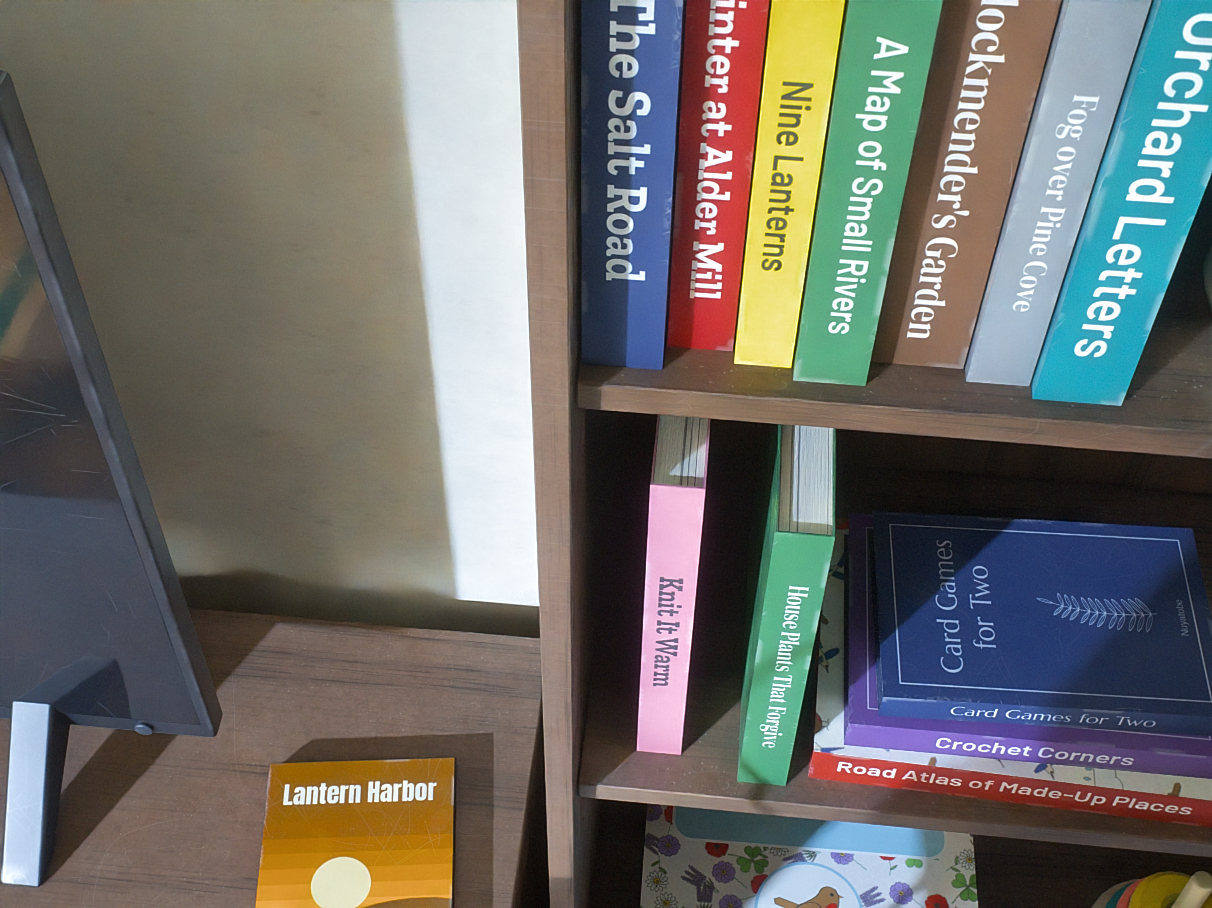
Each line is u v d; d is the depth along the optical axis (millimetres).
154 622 1016
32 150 744
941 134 584
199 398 1141
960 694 888
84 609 1012
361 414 1136
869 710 904
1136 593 932
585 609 882
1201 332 690
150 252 1034
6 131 718
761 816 1242
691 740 952
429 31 881
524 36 521
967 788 922
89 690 1090
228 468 1199
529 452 1149
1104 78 550
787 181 599
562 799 918
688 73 575
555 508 711
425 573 1278
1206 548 1045
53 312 803
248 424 1157
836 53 554
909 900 1199
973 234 619
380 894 1103
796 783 935
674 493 759
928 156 592
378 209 985
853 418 668
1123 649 907
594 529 906
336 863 1118
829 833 1233
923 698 886
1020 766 909
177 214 1006
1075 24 535
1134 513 1063
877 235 605
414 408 1125
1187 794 898
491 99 912
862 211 597
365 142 946
